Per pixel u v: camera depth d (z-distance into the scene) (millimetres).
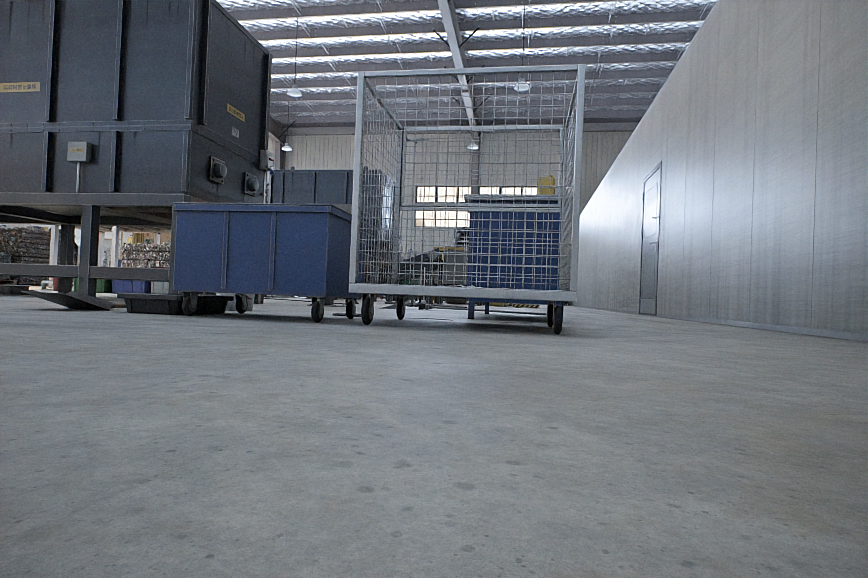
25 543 290
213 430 535
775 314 3841
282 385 805
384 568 279
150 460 436
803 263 3479
